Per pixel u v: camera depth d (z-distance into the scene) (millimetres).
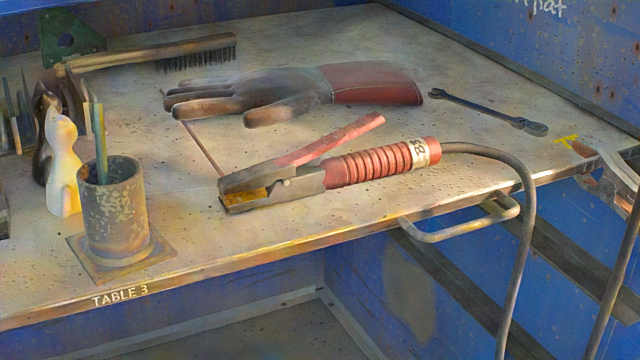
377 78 948
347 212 711
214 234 671
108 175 619
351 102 921
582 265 1037
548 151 843
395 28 1260
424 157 769
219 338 1835
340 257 1878
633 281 946
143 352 1773
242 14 1516
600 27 913
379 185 760
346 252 1837
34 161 725
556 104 976
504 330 872
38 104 689
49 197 676
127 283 600
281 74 943
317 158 722
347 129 729
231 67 1064
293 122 895
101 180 615
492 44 1137
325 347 1817
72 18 1048
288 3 1555
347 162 737
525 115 937
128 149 821
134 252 620
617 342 996
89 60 964
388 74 966
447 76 1054
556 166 810
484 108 936
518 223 1154
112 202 585
